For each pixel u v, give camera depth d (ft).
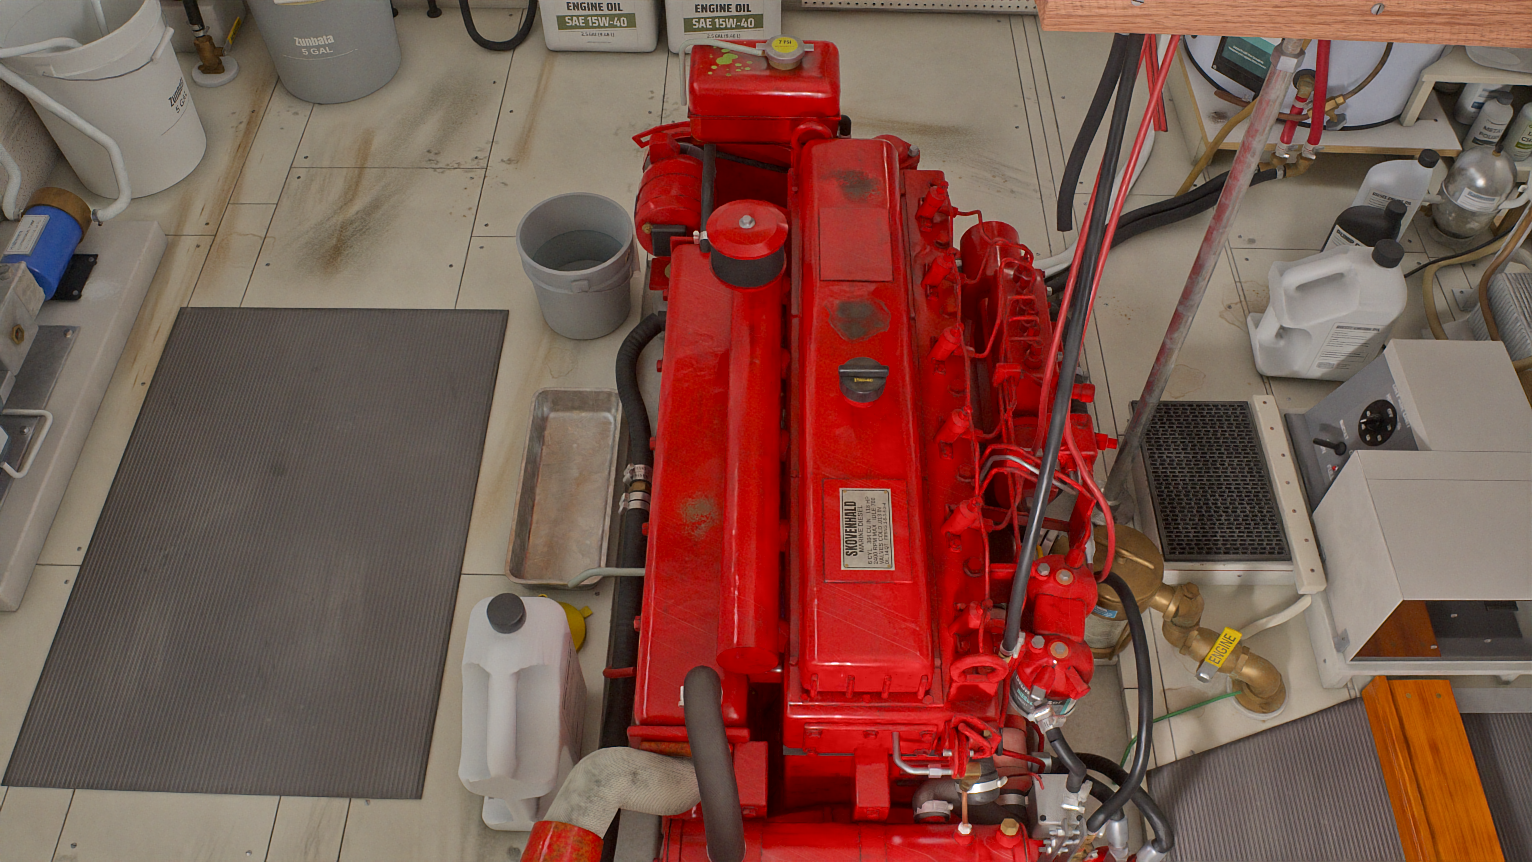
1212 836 5.442
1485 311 6.846
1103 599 5.534
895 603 4.487
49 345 6.825
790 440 5.239
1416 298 7.404
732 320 5.564
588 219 7.108
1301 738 5.716
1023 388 5.654
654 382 7.053
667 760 4.607
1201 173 8.044
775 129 6.135
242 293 7.354
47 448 6.426
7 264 6.552
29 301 6.613
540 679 5.028
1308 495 6.246
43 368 6.725
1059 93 8.514
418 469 6.591
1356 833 5.446
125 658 5.912
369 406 6.841
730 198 7.071
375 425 6.764
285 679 5.861
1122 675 5.922
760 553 4.777
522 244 6.821
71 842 5.381
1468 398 5.840
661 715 4.686
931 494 5.102
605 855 5.050
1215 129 7.721
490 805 5.430
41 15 7.477
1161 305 7.345
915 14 9.040
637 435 6.409
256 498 6.474
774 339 5.455
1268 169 7.683
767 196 7.055
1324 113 7.377
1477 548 5.339
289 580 6.184
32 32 7.466
